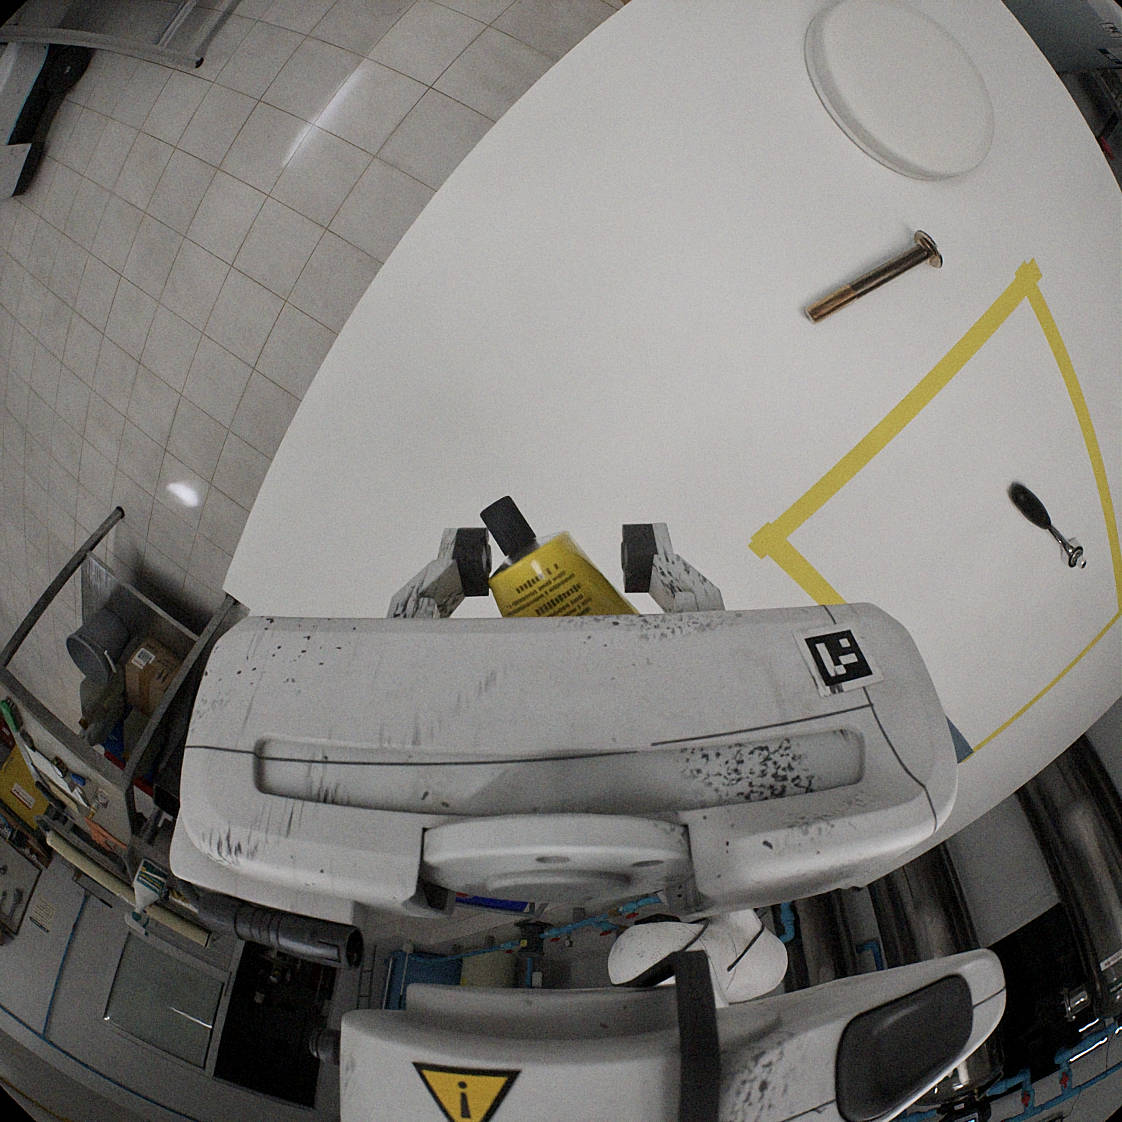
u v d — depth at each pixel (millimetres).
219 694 113
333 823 93
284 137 809
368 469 516
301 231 954
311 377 1159
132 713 1401
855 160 330
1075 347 386
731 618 133
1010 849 1494
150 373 1114
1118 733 1267
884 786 93
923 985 51
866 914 1932
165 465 1276
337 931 85
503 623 133
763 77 295
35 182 649
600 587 171
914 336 419
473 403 479
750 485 518
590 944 2978
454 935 3073
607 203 377
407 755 108
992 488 503
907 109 260
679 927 479
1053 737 828
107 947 2022
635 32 279
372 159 873
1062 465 474
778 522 540
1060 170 265
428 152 874
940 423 466
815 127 317
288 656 123
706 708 114
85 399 1131
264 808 93
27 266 821
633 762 107
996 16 162
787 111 312
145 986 2028
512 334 443
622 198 374
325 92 755
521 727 111
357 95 773
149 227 875
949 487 506
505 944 2711
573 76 308
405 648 126
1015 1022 852
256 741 105
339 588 599
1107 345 372
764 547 557
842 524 539
